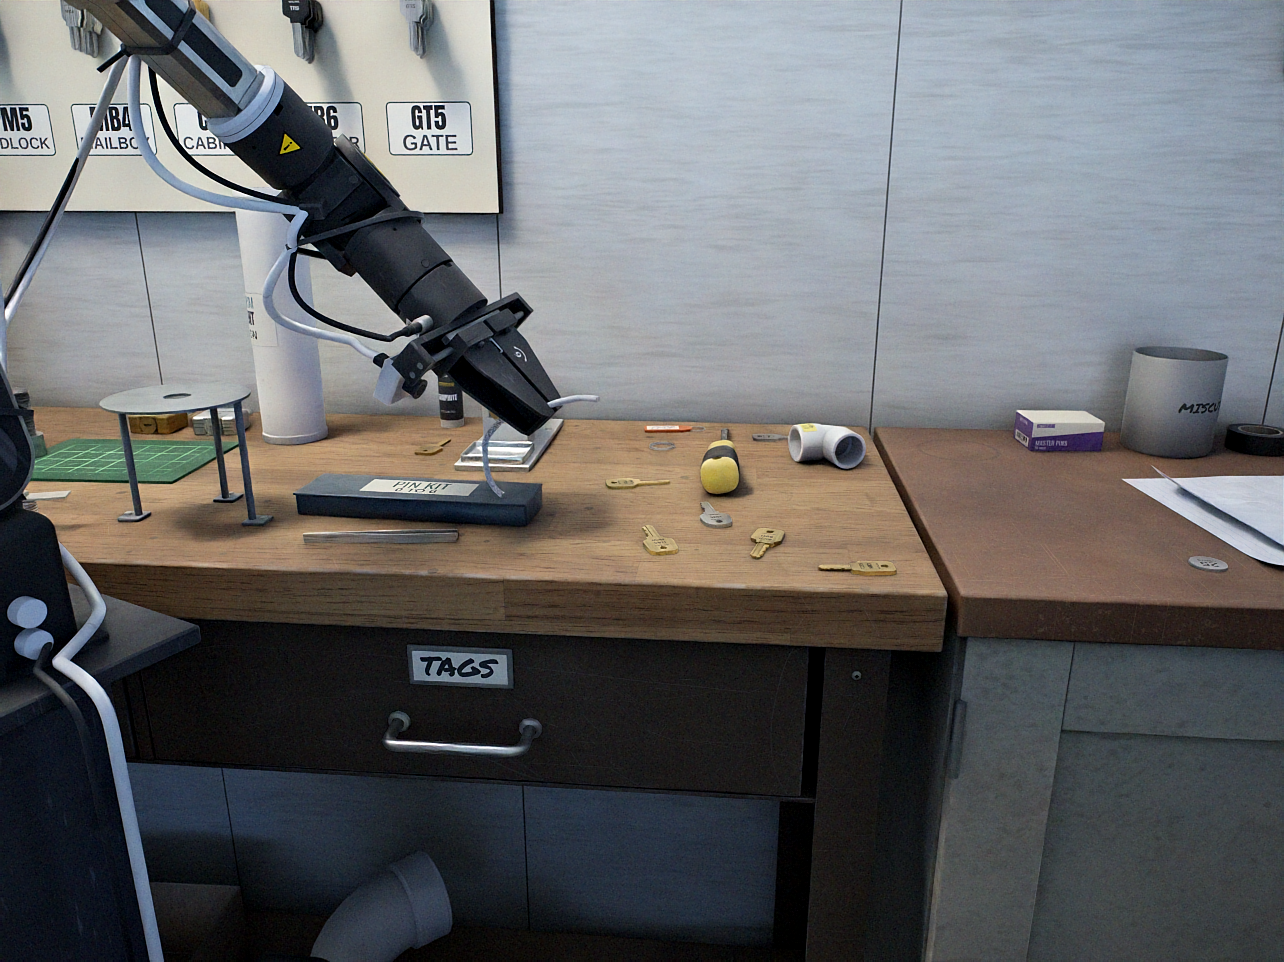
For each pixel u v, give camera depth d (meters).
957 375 1.028
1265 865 0.688
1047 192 0.964
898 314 1.015
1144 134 0.940
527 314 0.762
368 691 0.715
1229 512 0.767
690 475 0.871
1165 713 0.651
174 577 0.678
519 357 0.713
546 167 1.003
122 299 1.091
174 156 1.022
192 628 0.590
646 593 0.647
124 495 0.816
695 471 0.883
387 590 0.665
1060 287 0.991
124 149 1.025
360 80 0.981
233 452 0.942
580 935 1.245
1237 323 0.985
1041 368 1.017
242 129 0.613
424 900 1.102
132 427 1.007
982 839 0.694
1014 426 0.990
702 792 0.717
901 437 0.998
